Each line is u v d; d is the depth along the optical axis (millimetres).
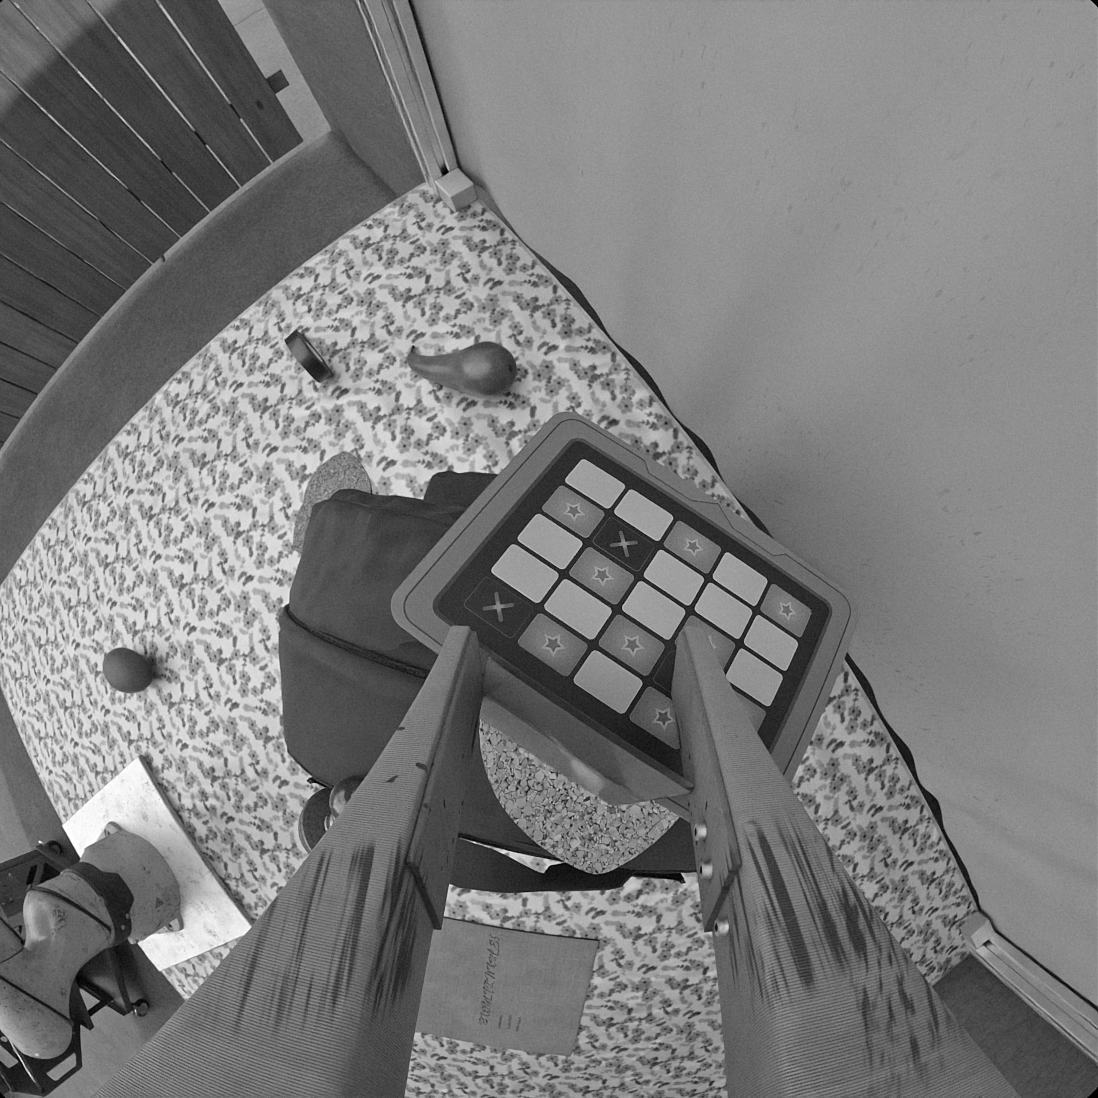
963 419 231
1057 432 173
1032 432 189
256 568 632
